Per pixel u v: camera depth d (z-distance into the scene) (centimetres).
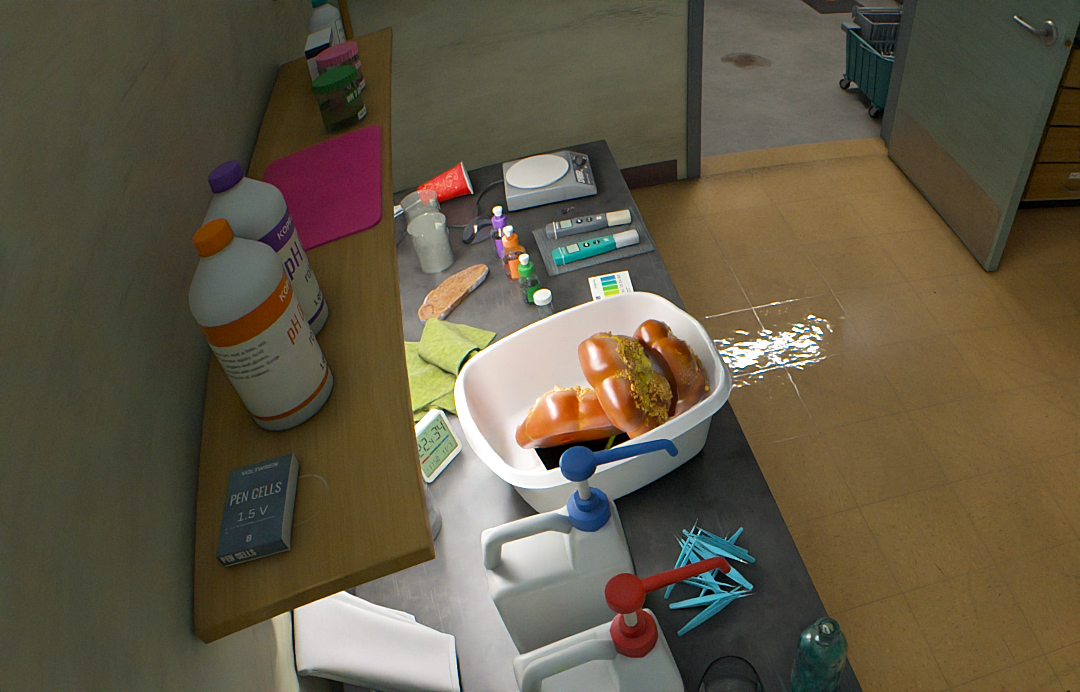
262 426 63.5
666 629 108.1
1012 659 215.6
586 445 118.6
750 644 108.6
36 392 34.5
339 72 80.5
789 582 113.1
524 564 86.7
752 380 245.8
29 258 31.6
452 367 116.9
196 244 45.6
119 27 36.5
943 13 232.1
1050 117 253.5
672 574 73.4
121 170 44.8
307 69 97.6
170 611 52.8
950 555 226.8
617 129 257.1
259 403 60.2
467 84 213.3
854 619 215.0
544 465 116.4
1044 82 207.0
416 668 93.6
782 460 233.9
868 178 302.4
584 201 145.2
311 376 62.3
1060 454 248.0
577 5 202.8
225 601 57.1
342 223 77.2
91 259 41.4
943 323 267.1
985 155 251.5
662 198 283.1
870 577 220.8
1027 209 306.7
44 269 34.0
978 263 284.8
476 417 106.1
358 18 169.8
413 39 187.5
